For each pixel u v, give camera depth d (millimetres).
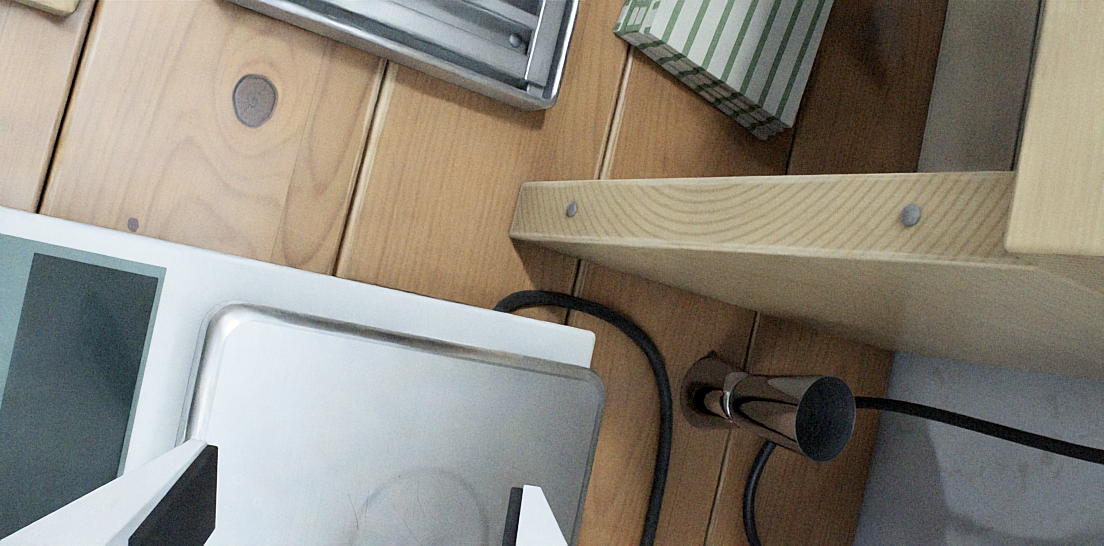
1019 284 306
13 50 391
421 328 414
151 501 148
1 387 350
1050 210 255
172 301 364
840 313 501
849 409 523
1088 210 247
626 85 542
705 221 393
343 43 461
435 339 397
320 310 392
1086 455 450
